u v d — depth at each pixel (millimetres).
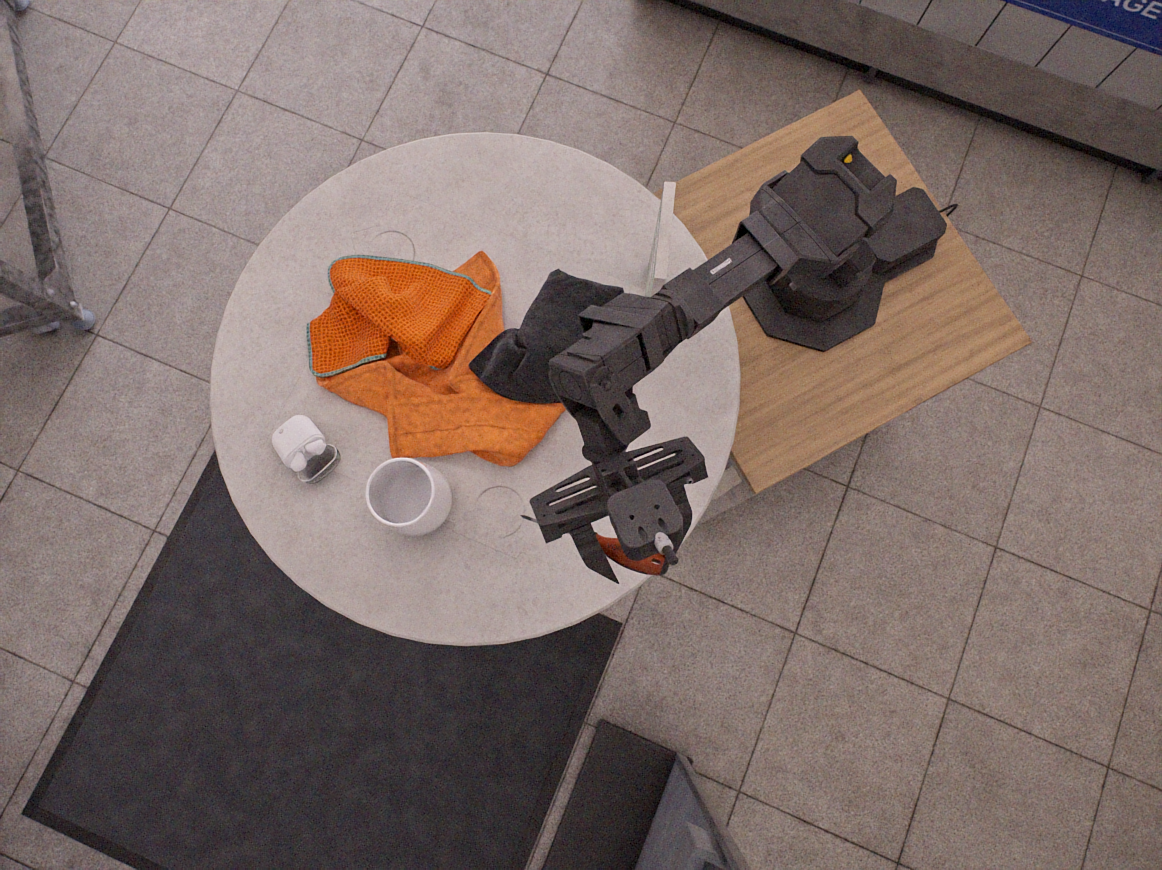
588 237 1004
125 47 1895
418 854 1530
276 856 1529
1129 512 1673
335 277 980
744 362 1119
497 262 996
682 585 1640
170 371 1732
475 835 1537
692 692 1597
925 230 1102
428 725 1578
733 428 953
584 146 1845
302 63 1888
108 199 1815
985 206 1816
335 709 1584
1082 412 1717
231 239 1796
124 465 1689
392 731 1576
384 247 1000
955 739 1579
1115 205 1817
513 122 1857
